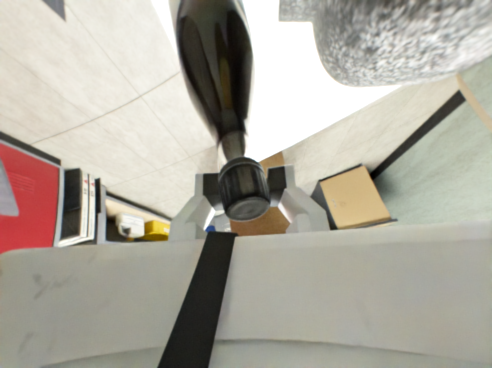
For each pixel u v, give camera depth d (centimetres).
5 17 56.3
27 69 64.8
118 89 69.4
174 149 94.4
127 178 111.7
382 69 8.1
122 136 85.3
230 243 5.3
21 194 77.9
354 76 8.8
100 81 67.3
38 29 57.8
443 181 122.0
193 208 6.9
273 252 5.1
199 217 7.6
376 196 141.6
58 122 78.9
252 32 14.1
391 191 158.9
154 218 151.5
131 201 137.3
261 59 15.4
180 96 72.7
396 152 147.2
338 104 21.1
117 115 77.0
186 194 137.7
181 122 81.7
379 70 8.2
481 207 109.7
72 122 79.0
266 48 15.0
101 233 104.7
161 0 12.4
